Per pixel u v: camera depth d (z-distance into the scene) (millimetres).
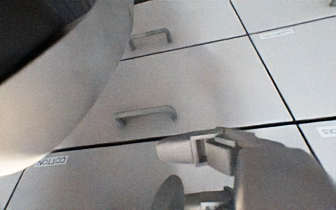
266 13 381
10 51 53
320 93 247
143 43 419
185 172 224
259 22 368
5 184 275
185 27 420
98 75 88
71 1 107
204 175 217
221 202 129
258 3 410
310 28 325
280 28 349
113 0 123
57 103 68
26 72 57
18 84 56
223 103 272
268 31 346
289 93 257
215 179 212
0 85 52
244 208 56
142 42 423
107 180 241
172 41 398
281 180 59
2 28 52
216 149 109
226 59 326
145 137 267
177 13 468
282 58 298
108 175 245
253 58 313
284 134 225
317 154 204
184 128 262
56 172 266
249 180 64
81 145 285
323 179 57
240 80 291
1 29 52
